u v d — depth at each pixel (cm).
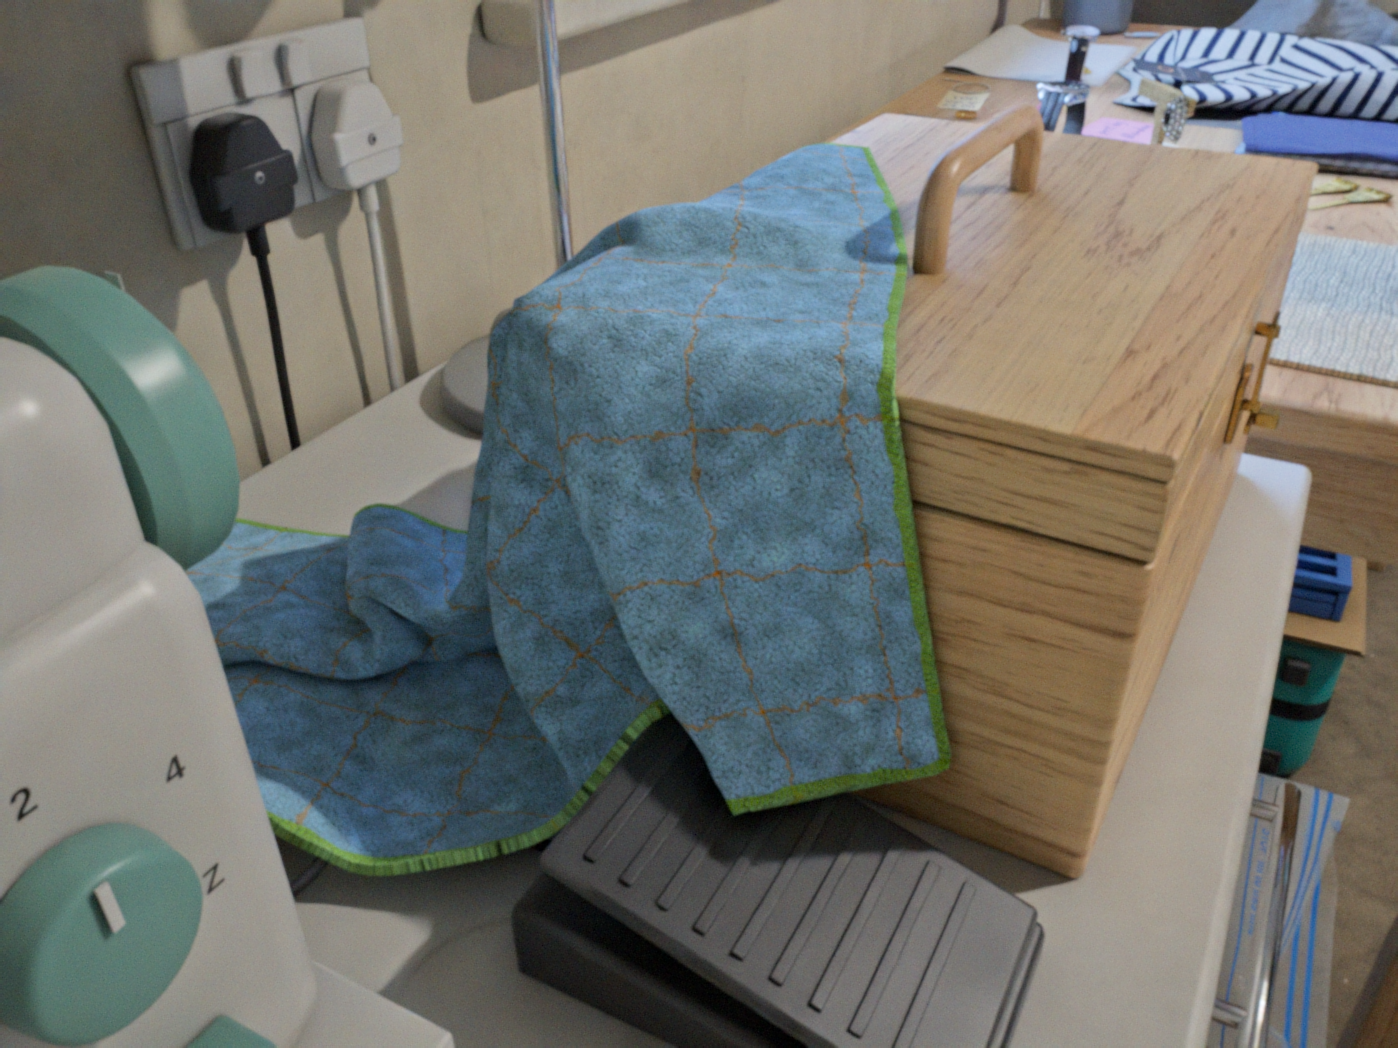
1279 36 132.3
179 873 19.1
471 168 75.1
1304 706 135.3
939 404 32.4
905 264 40.5
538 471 40.1
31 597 17.8
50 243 51.2
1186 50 134.8
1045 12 195.2
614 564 35.5
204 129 54.7
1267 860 54.8
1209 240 43.4
